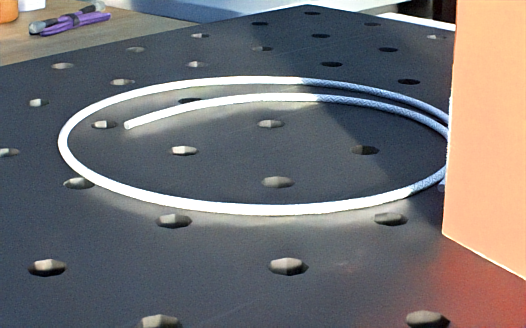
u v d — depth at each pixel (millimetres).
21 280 293
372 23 659
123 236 325
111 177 377
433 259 312
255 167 389
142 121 437
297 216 344
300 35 617
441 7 2988
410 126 443
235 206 343
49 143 414
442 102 481
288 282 296
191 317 274
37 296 283
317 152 407
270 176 380
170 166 389
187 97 481
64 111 458
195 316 275
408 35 624
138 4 1518
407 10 2852
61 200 354
